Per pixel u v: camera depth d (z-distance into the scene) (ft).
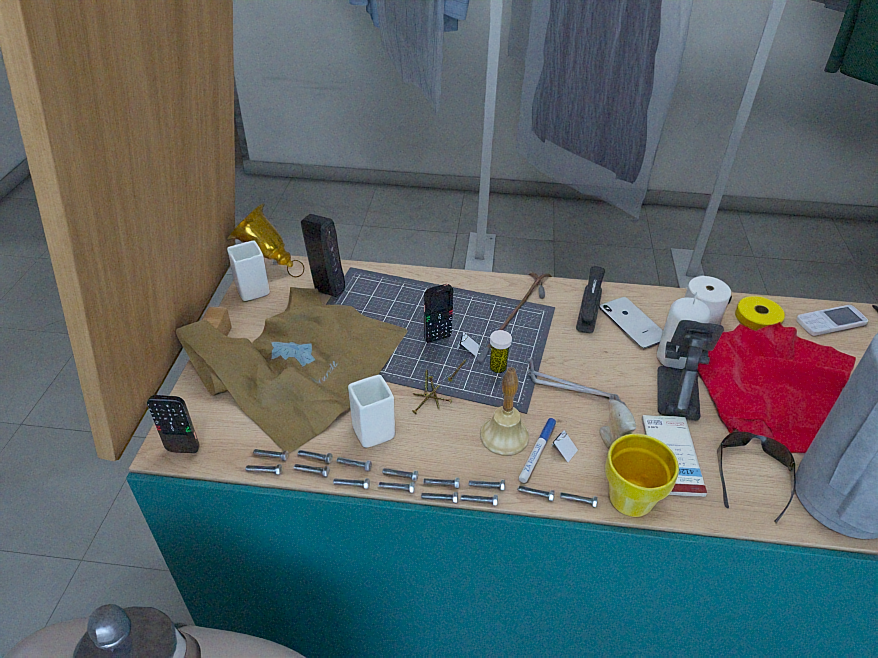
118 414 3.572
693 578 3.620
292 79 10.729
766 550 3.380
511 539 3.579
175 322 4.121
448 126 10.939
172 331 4.104
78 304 2.928
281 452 3.694
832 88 9.873
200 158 3.927
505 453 3.743
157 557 6.563
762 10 9.314
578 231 10.765
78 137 2.602
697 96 10.172
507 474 3.658
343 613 4.354
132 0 2.775
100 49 2.618
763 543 3.400
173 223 3.740
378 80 10.579
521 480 3.610
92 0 2.492
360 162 11.544
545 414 3.973
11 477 7.210
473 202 11.347
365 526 3.660
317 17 10.064
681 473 3.639
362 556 3.867
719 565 3.512
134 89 2.959
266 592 4.289
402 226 10.792
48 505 6.967
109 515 6.893
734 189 11.075
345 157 11.516
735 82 9.976
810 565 3.419
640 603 3.850
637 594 3.790
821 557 3.364
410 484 3.541
